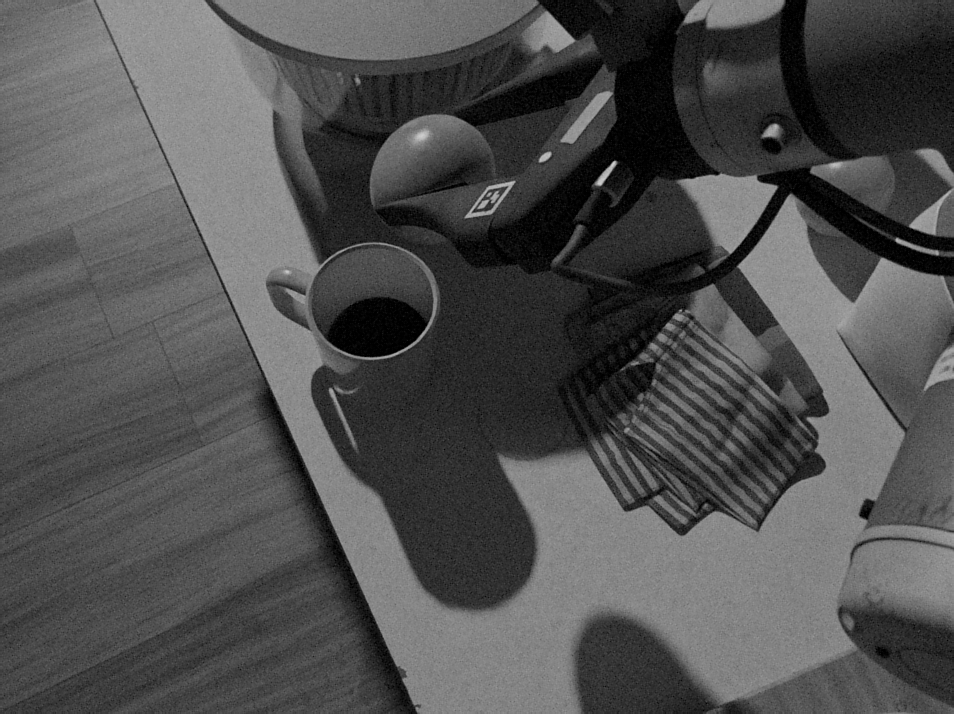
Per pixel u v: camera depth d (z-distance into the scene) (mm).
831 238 692
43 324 1462
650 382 624
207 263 1510
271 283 582
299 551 1325
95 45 1687
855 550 248
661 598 584
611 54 323
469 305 664
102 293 1485
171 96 734
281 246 681
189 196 697
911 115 249
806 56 261
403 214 442
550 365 647
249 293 665
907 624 219
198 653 1267
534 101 444
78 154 1591
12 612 1285
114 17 765
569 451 622
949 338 269
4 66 1664
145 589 1301
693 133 303
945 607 212
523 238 333
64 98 1638
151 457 1378
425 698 558
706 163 317
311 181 704
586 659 568
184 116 727
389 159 465
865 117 258
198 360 1441
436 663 566
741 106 283
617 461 615
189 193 698
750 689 563
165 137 718
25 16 1712
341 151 716
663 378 619
